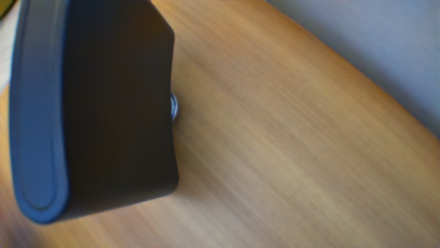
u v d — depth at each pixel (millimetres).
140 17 126
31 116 76
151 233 170
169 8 202
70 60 80
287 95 172
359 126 160
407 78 163
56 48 76
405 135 154
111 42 103
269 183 164
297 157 164
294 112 169
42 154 74
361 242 147
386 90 193
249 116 174
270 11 186
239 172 168
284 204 160
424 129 153
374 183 152
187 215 168
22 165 75
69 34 79
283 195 161
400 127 155
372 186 152
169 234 168
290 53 178
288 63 176
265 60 180
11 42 258
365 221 149
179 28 196
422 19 118
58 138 73
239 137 172
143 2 127
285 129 168
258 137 170
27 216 72
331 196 155
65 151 73
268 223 159
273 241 156
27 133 76
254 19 187
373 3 137
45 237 183
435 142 149
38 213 72
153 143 135
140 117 125
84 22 86
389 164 153
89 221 179
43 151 74
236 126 174
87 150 83
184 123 181
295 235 155
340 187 156
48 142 74
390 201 148
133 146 114
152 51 141
